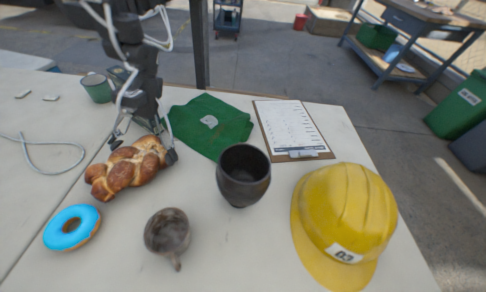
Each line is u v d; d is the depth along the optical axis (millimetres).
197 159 540
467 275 1043
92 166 429
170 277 351
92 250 369
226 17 3222
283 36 3498
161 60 2442
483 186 1483
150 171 444
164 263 365
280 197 481
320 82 2411
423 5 2195
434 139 1828
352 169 397
